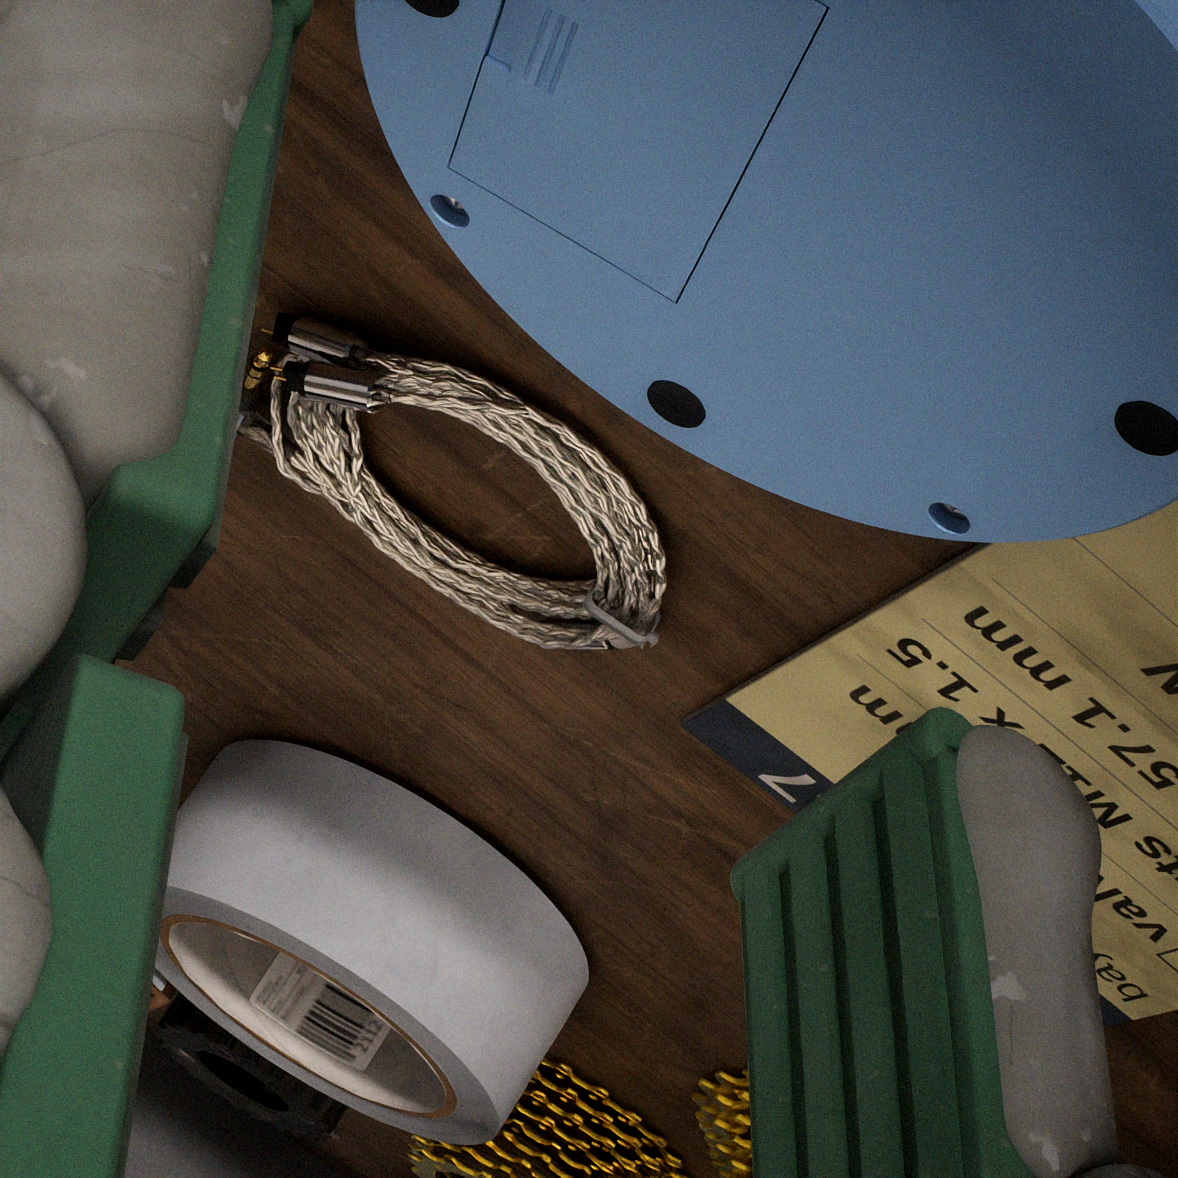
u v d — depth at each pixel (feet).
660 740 1.429
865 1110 0.387
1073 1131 0.365
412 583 1.442
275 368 1.221
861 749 1.282
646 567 1.249
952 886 0.386
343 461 1.325
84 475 0.225
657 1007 1.803
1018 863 0.389
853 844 0.414
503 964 1.696
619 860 1.613
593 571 1.305
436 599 1.442
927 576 1.115
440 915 1.673
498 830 1.689
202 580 1.615
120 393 0.226
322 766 1.723
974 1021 0.371
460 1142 1.860
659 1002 1.792
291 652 1.632
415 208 1.109
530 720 1.509
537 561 1.331
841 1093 0.398
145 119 0.249
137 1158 2.828
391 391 1.187
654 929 1.679
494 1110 1.734
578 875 1.675
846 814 0.419
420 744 1.639
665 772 1.461
